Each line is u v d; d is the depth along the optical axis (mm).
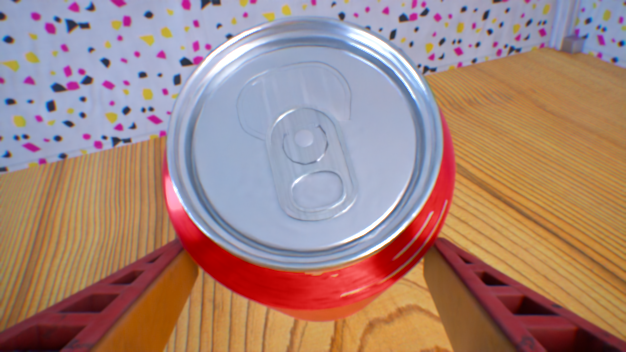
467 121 719
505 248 487
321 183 90
